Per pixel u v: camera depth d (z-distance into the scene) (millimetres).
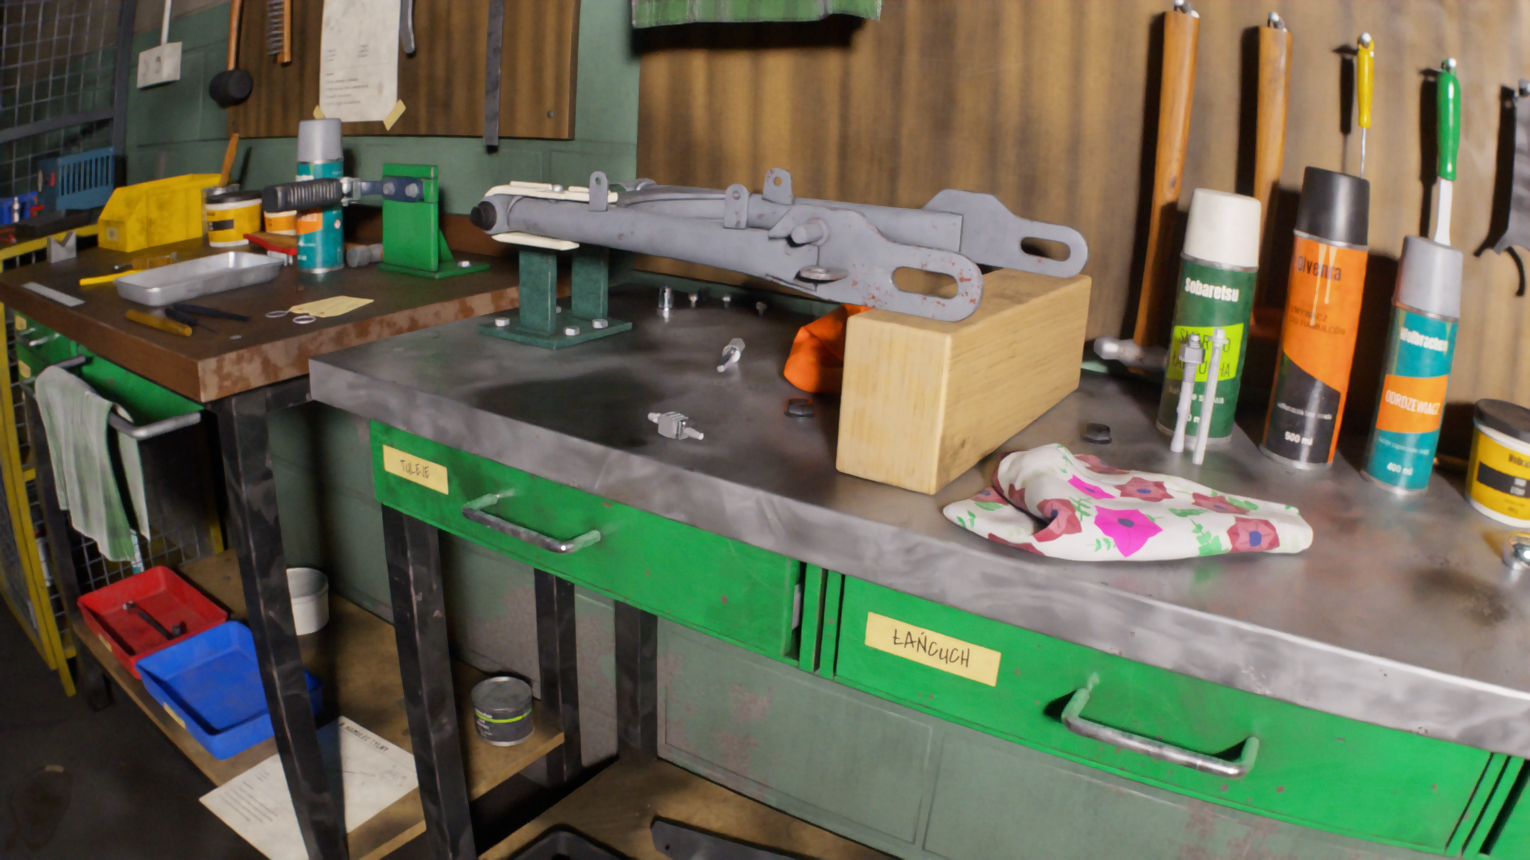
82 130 2159
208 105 1707
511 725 1391
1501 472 618
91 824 1284
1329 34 733
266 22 1514
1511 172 662
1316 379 697
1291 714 514
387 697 1482
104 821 1304
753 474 655
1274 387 733
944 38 935
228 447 911
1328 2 722
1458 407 753
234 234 1418
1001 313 672
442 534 1580
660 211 908
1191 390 725
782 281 689
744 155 1089
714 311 1101
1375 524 618
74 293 1109
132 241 1415
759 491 633
